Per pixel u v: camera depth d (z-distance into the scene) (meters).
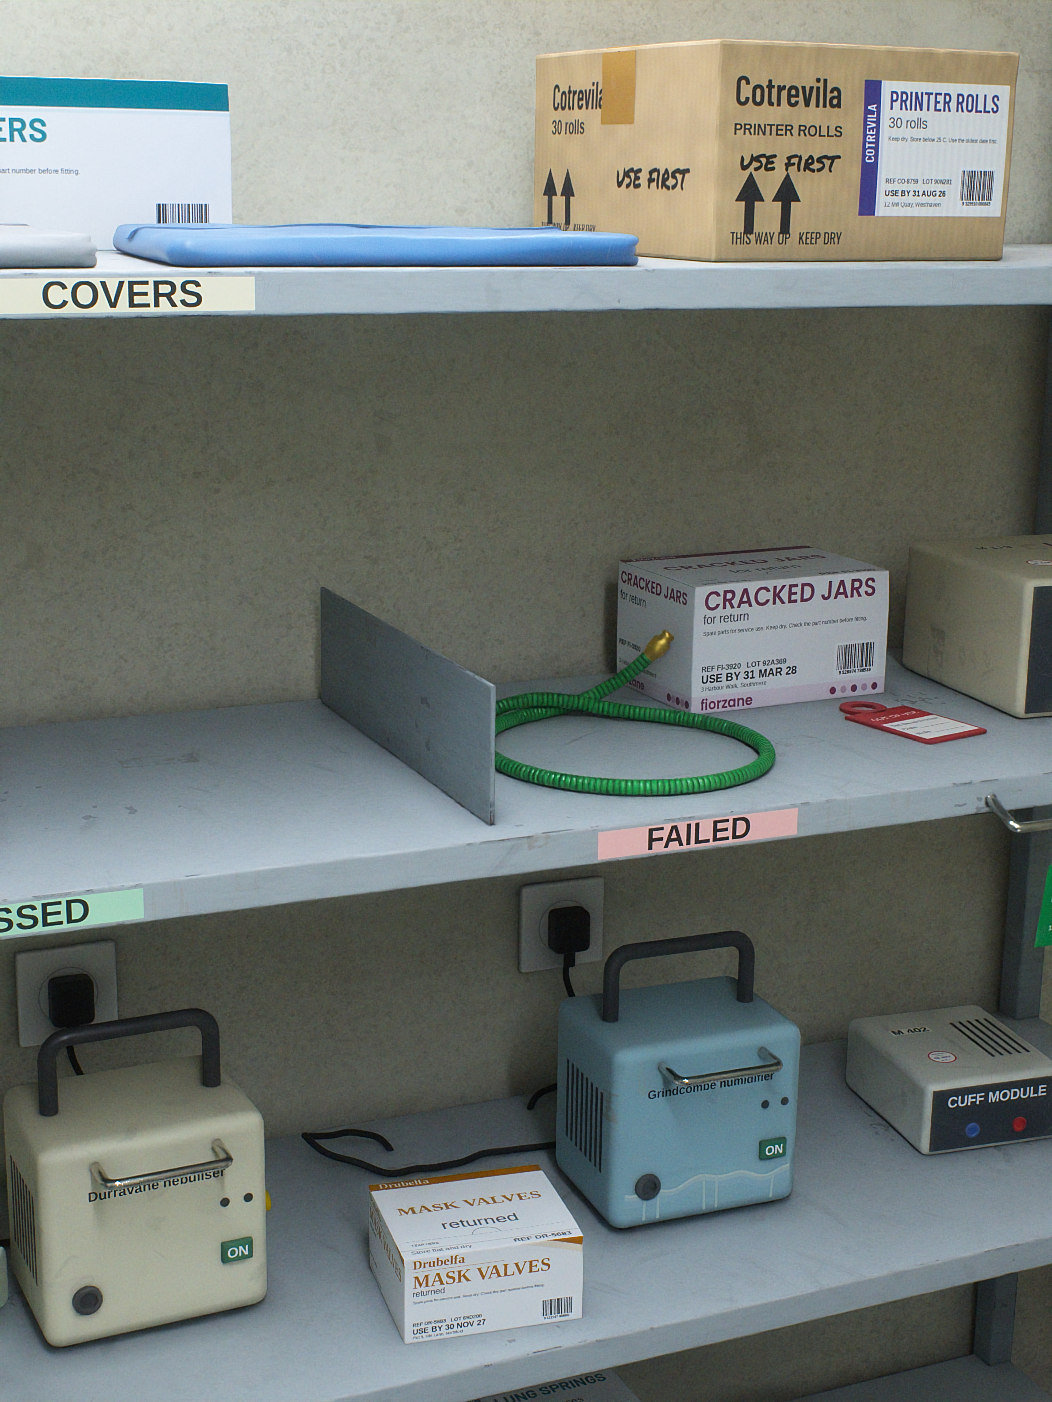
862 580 1.802
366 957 1.885
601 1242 1.695
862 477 1.979
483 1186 1.637
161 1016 1.555
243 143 1.673
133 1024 1.544
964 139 1.529
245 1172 1.546
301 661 1.795
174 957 1.810
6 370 1.639
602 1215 1.714
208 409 1.711
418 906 1.895
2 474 1.656
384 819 1.462
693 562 1.833
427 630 1.835
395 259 1.322
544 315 1.811
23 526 1.673
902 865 2.104
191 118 1.518
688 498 1.909
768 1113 1.722
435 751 1.535
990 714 1.771
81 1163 1.487
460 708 1.481
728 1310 1.599
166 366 1.689
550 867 1.445
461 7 1.719
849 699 1.814
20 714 1.707
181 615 1.742
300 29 1.670
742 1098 1.709
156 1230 1.525
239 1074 1.861
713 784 1.533
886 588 1.815
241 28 1.651
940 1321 2.268
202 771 1.571
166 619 1.738
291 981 1.861
